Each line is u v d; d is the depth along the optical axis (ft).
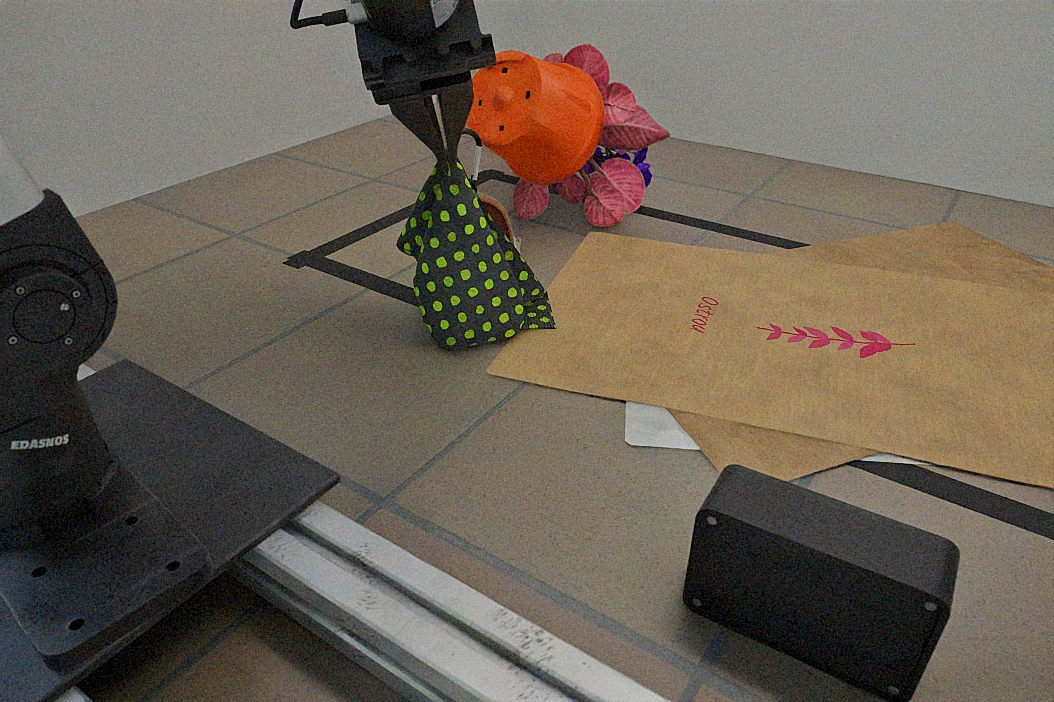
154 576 1.022
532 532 1.341
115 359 1.829
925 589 0.943
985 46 2.559
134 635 0.992
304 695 1.072
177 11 2.684
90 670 0.950
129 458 1.282
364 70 1.449
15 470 1.021
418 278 1.794
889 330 1.912
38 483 1.048
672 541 1.321
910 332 1.903
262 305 2.059
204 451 1.298
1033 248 2.364
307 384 1.736
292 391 1.712
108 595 0.995
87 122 2.543
